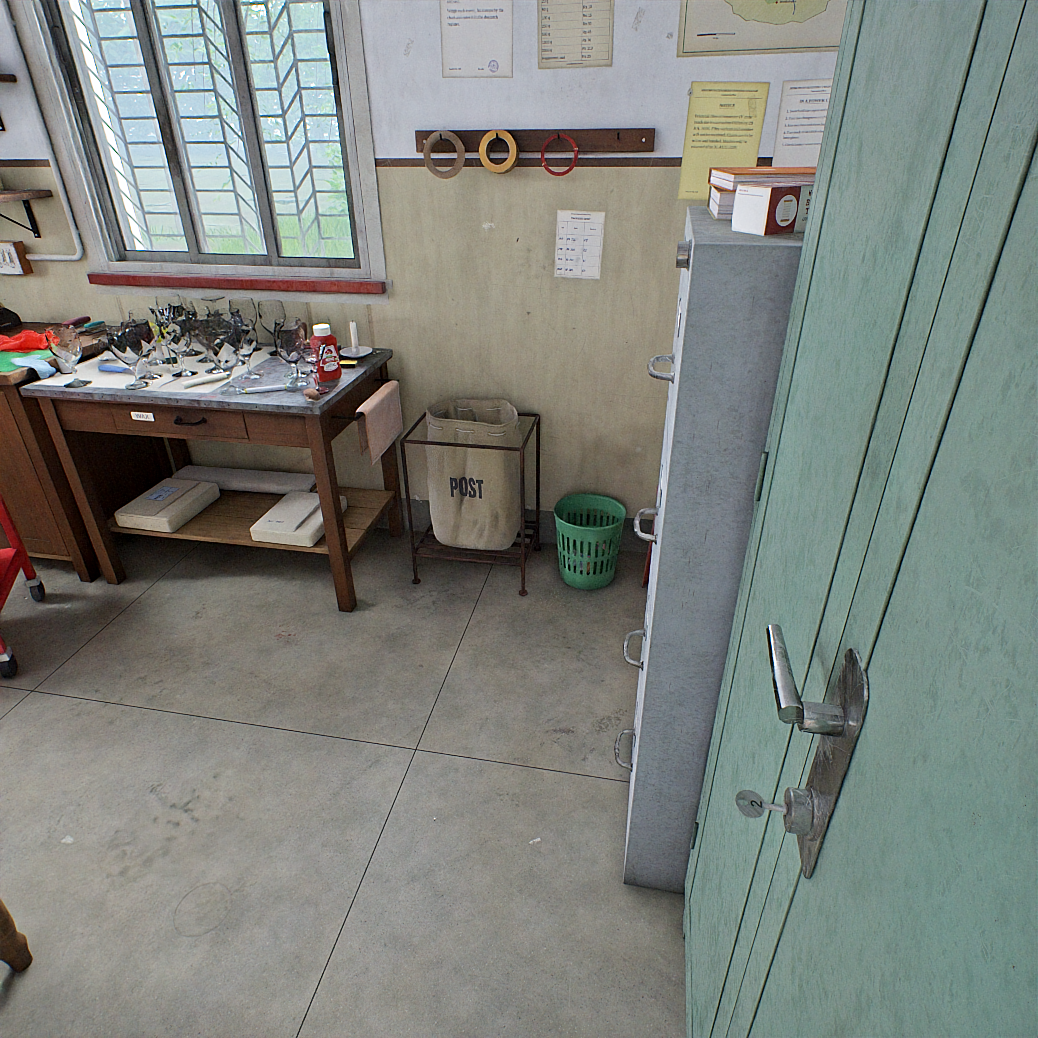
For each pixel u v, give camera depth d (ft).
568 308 7.450
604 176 6.752
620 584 8.180
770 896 2.159
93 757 5.998
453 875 5.021
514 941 4.610
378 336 8.034
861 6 1.999
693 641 3.767
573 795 5.610
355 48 6.617
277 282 7.838
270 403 6.503
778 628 1.868
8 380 6.952
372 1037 4.132
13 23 7.081
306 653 7.159
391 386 7.573
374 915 4.771
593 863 5.092
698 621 3.695
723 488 3.288
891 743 1.309
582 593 8.030
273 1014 4.244
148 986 4.390
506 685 6.721
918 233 1.387
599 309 7.392
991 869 0.929
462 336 7.836
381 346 8.088
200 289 8.168
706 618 3.676
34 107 7.429
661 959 4.502
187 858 5.158
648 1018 4.205
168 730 6.260
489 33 6.352
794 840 1.936
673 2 5.982
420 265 7.531
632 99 6.393
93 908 4.834
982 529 1.036
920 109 1.460
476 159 6.899
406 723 6.305
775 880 2.113
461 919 4.742
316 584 8.240
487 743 6.092
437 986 4.373
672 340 7.404
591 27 6.180
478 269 7.431
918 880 1.144
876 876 1.323
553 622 7.566
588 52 6.277
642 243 6.985
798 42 5.949
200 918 4.765
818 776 1.728
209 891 4.933
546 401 8.027
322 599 7.977
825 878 1.631
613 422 7.995
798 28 5.902
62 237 8.191
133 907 4.837
